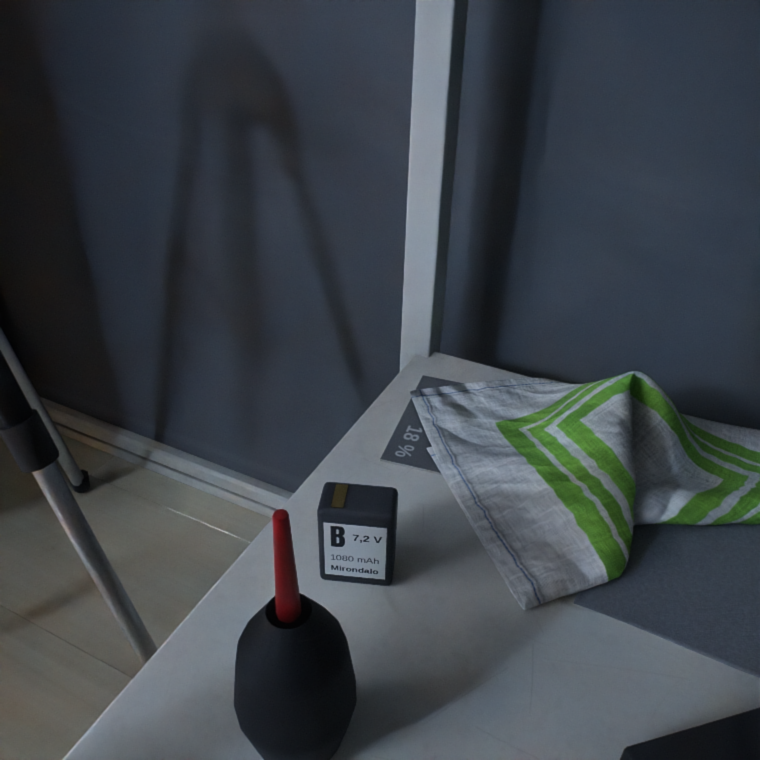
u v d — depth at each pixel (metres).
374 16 0.489
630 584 0.351
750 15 0.393
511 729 0.287
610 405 0.419
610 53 0.435
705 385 0.518
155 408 0.842
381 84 0.512
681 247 0.476
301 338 0.677
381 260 0.590
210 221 0.653
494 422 0.458
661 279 0.493
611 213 0.485
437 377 0.507
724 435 0.455
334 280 0.623
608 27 0.428
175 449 0.864
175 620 0.695
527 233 0.520
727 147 0.432
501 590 0.347
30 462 0.448
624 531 0.361
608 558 0.350
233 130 0.590
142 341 0.788
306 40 0.520
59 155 0.698
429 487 0.409
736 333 0.488
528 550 0.360
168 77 0.592
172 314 0.742
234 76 0.563
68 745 0.585
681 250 0.477
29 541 0.776
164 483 0.862
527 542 0.364
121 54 0.601
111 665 0.651
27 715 0.606
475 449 0.430
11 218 0.783
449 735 0.284
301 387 0.711
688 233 0.469
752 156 0.429
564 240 0.510
